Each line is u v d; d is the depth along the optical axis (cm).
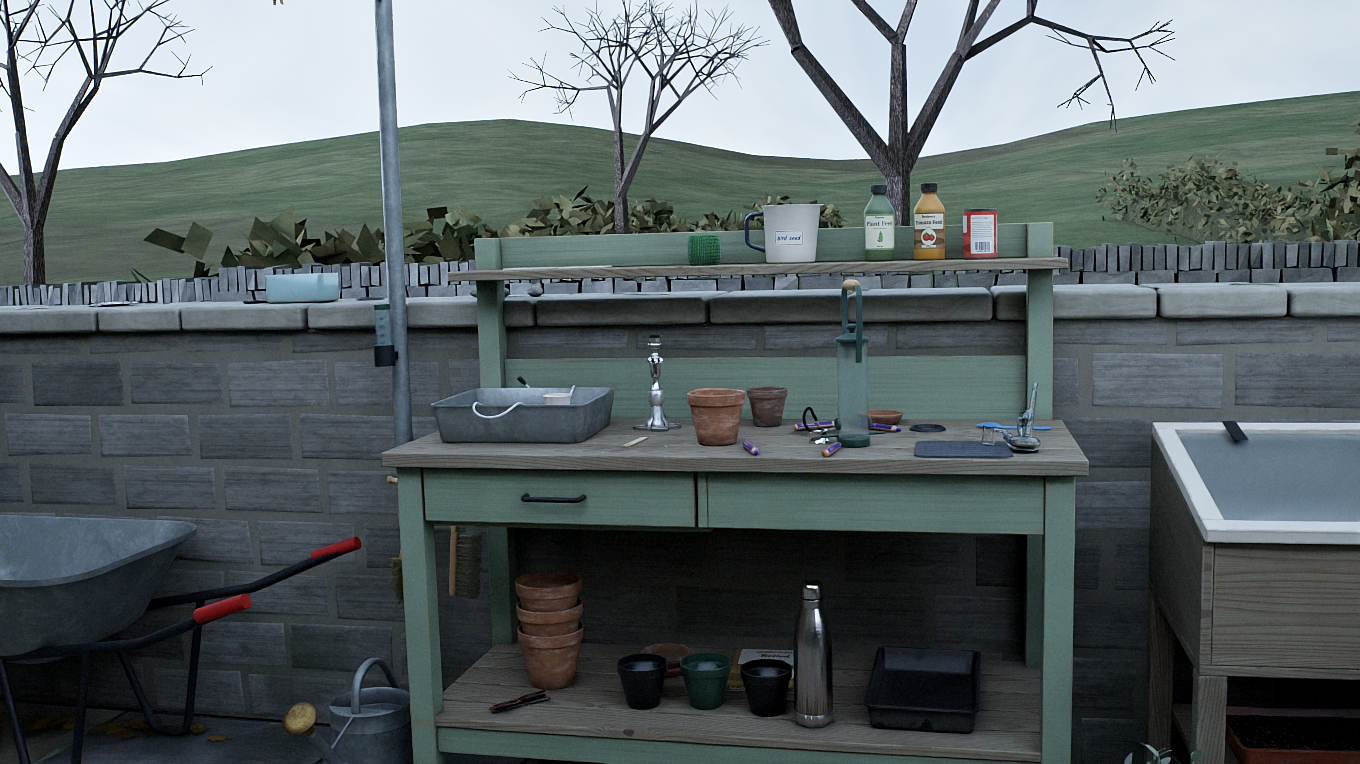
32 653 278.8
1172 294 269.3
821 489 236.4
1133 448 277.6
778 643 300.7
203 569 333.1
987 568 287.5
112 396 333.0
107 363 332.1
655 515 243.4
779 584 299.0
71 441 337.6
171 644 338.0
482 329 299.3
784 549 297.6
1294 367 268.2
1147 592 280.6
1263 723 247.3
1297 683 275.3
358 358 316.2
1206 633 214.8
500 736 257.3
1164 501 250.6
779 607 299.5
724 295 297.0
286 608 328.7
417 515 254.6
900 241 279.0
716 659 267.3
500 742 257.5
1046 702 231.2
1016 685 268.9
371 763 276.3
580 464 242.5
